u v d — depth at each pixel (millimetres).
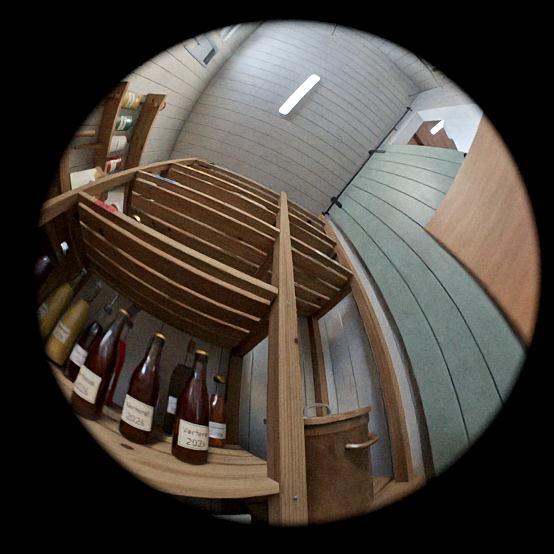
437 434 117
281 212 754
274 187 1483
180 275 312
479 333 176
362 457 137
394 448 159
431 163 456
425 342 349
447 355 251
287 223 684
